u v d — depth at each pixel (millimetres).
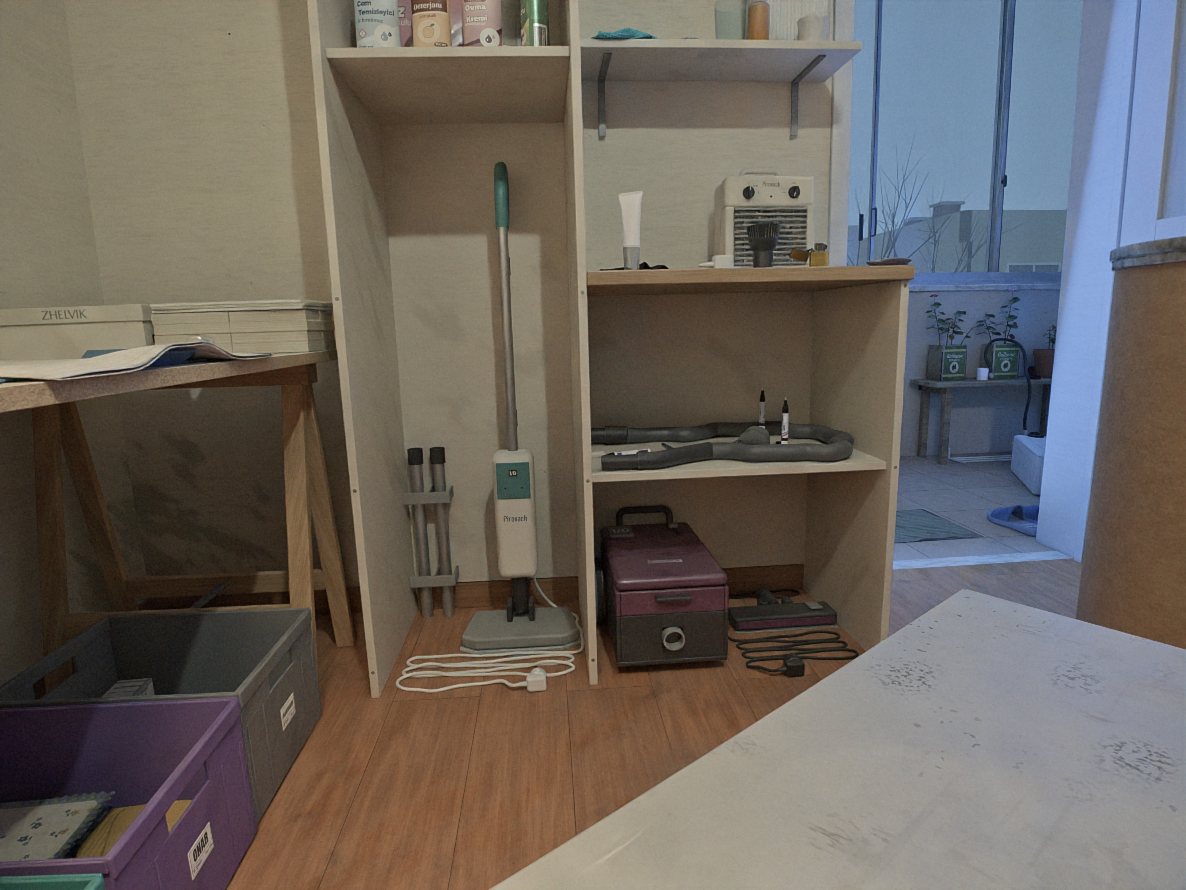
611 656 1554
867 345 1474
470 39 1307
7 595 1307
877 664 189
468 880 923
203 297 1660
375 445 1455
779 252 1554
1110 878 113
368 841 999
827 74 1614
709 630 1445
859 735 157
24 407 559
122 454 1697
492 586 1843
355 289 1343
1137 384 1028
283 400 1349
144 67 1554
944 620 216
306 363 1250
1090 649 193
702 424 1799
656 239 1717
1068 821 127
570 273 1572
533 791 1103
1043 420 3686
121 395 1688
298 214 1641
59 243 1491
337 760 1195
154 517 1751
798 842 125
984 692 173
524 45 1288
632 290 1484
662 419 1788
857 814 132
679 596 1410
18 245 1368
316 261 1665
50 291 1459
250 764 1016
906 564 2077
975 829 126
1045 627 208
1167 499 980
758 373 1785
